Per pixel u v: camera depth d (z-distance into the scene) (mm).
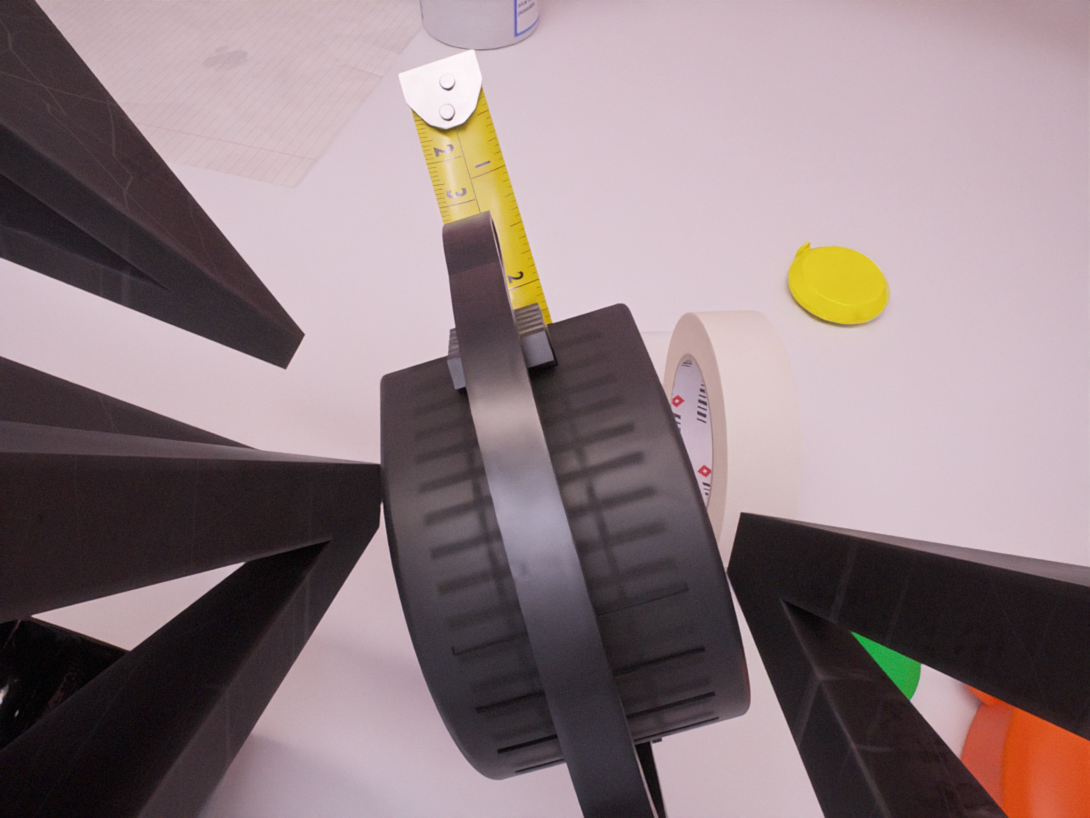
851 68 470
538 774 234
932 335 342
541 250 368
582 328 105
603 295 352
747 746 240
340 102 437
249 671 70
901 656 244
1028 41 497
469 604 87
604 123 430
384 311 344
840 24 502
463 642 87
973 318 348
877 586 67
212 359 326
